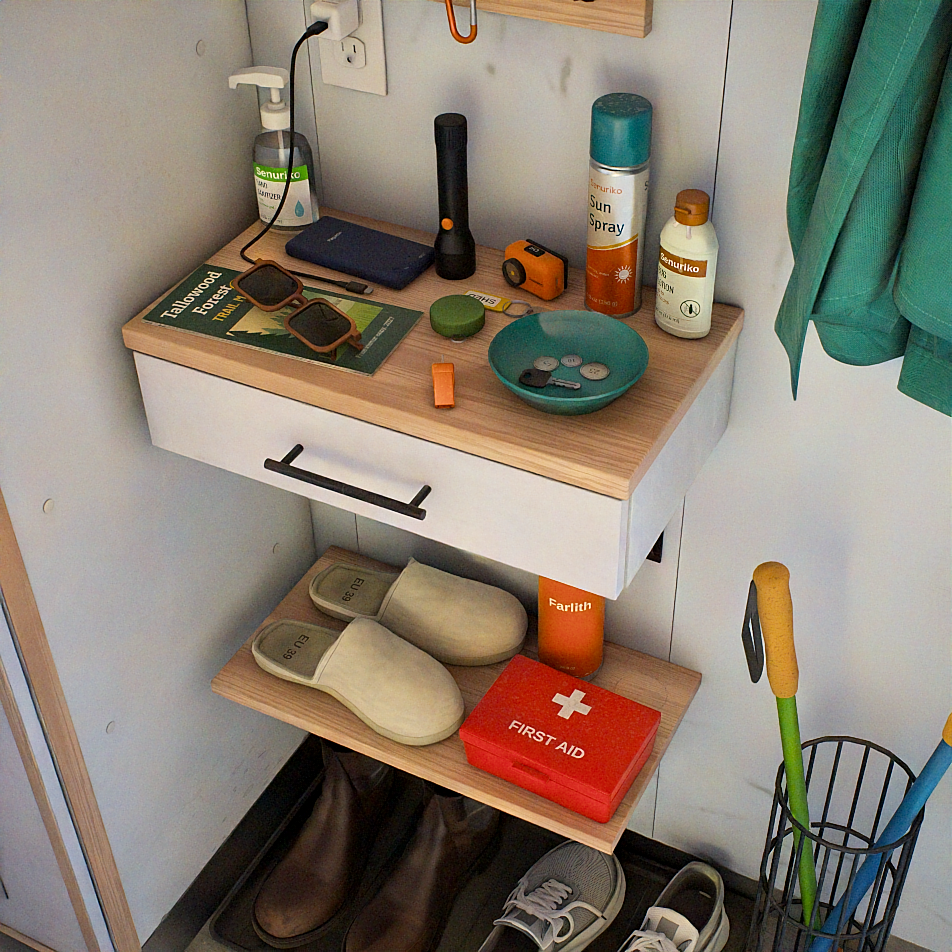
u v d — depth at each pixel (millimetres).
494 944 1676
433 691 1475
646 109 1134
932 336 1084
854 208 925
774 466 1343
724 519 1411
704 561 1458
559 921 1660
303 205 1350
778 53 1105
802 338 995
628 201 1172
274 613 1640
